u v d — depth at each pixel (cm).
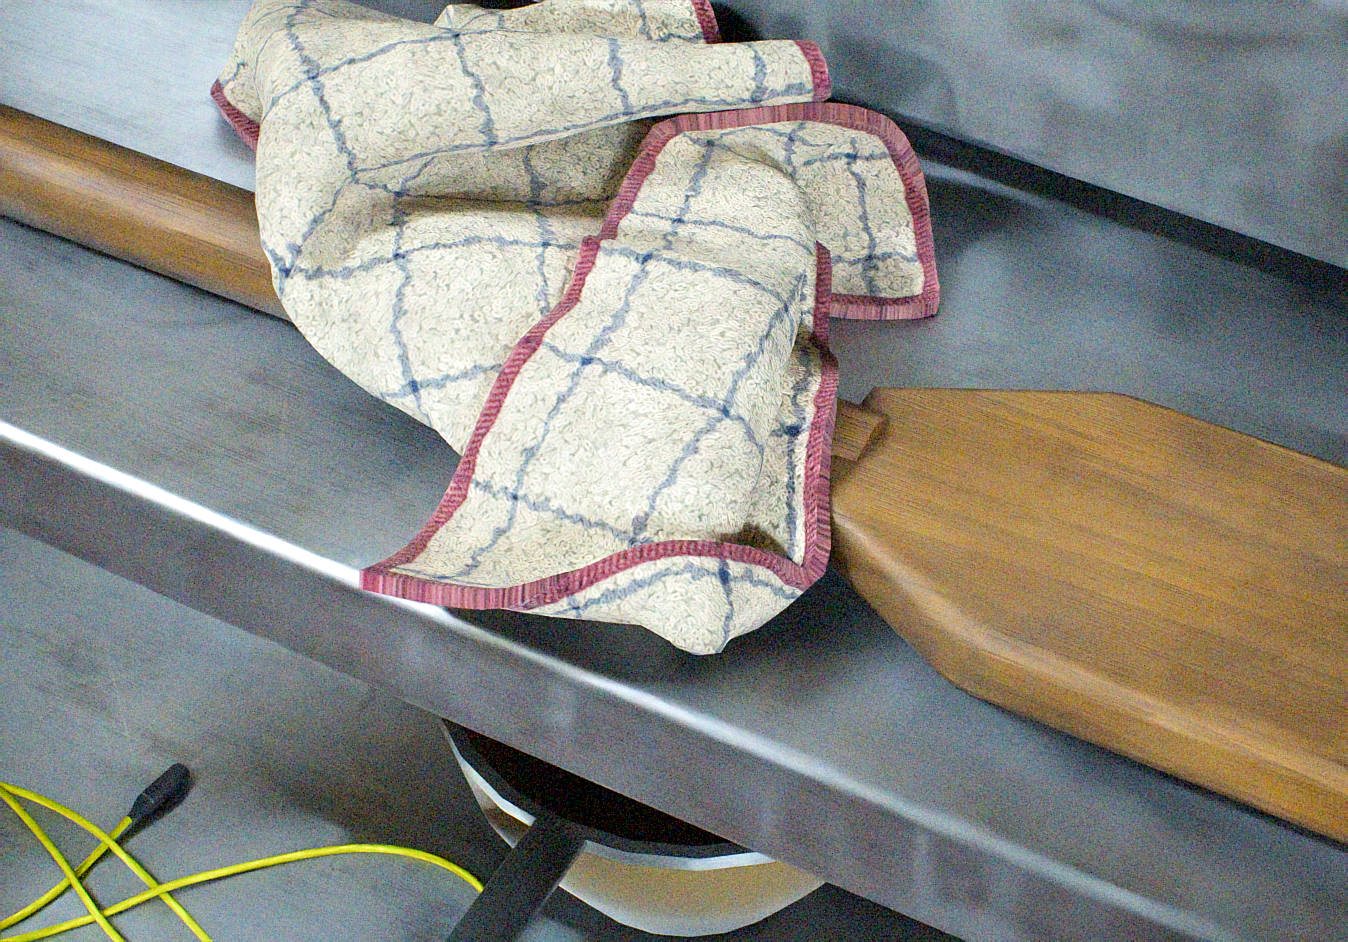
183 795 116.0
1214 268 68.3
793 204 64.2
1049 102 66.3
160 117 71.3
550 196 65.5
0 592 124.3
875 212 68.1
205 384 63.8
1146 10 63.4
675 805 58.8
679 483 57.1
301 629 61.4
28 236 67.5
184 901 111.9
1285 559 57.8
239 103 70.5
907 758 56.2
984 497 58.7
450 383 60.6
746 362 58.7
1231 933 53.3
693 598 55.2
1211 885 54.1
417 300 61.1
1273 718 54.0
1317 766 53.2
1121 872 54.2
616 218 62.9
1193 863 54.5
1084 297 67.3
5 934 110.3
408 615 59.2
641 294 60.3
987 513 58.3
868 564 57.5
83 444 62.1
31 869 112.8
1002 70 66.4
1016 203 69.9
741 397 58.2
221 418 62.9
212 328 65.2
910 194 68.1
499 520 58.5
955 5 65.9
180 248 64.8
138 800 114.7
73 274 66.5
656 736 57.6
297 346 64.9
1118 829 55.1
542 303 61.1
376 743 118.6
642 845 100.7
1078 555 57.4
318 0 69.4
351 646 60.9
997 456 59.8
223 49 73.7
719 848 100.8
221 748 118.0
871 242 67.6
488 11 69.1
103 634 122.6
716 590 55.5
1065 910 54.8
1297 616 56.4
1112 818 55.3
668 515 56.8
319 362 64.5
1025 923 55.6
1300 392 65.0
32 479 62.9
